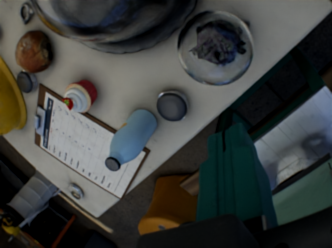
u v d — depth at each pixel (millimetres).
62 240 2508
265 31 358
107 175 644
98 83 504
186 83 448
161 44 421
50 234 2243
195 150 1466
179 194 1448
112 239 2413
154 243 61
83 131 584
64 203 2320
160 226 67
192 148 1464
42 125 614
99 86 507
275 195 556
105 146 587
